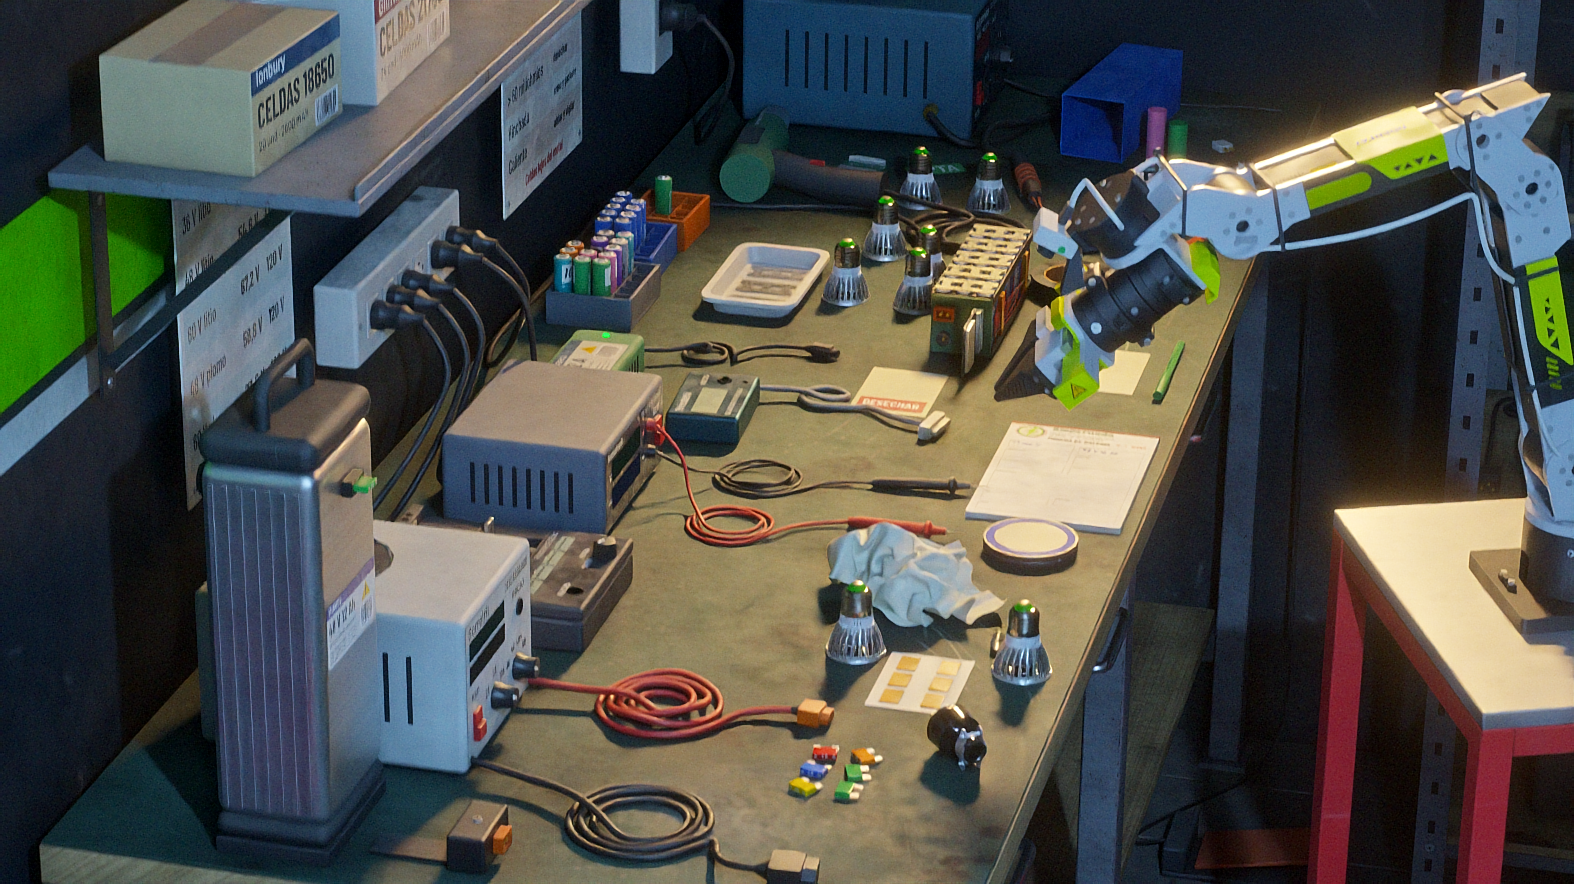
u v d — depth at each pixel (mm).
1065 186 4335
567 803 2996
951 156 4426
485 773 3039
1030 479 3568
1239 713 4883
